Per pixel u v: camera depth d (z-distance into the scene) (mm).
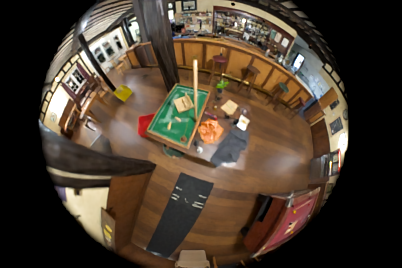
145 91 2138
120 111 1879
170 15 3733
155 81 2309
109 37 1990
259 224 404
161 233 635
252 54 1332
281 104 1913
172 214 915
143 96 2056
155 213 896
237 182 1168
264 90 1832
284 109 1828
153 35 521
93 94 1330
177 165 1347
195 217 894
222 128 851
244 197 1013
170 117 908
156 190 1130
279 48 1479
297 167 1014
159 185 1177
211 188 1155
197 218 882
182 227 769
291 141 1373
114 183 476
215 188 1154
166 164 1352
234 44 1349
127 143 1501
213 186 1172
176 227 762
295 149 1253
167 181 1218
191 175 1271
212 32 2210
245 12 930
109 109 1947
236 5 844
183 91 1069
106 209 249
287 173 1036
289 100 1645
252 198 972
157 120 896
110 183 417
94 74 2356
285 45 1171
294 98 1472
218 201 1036
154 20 364
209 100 1020
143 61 2563
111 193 406
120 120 1754
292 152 1239
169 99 1018
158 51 702
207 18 1686
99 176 312
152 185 1168
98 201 211
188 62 2244
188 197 1090
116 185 499
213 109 963
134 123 1707
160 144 1509
